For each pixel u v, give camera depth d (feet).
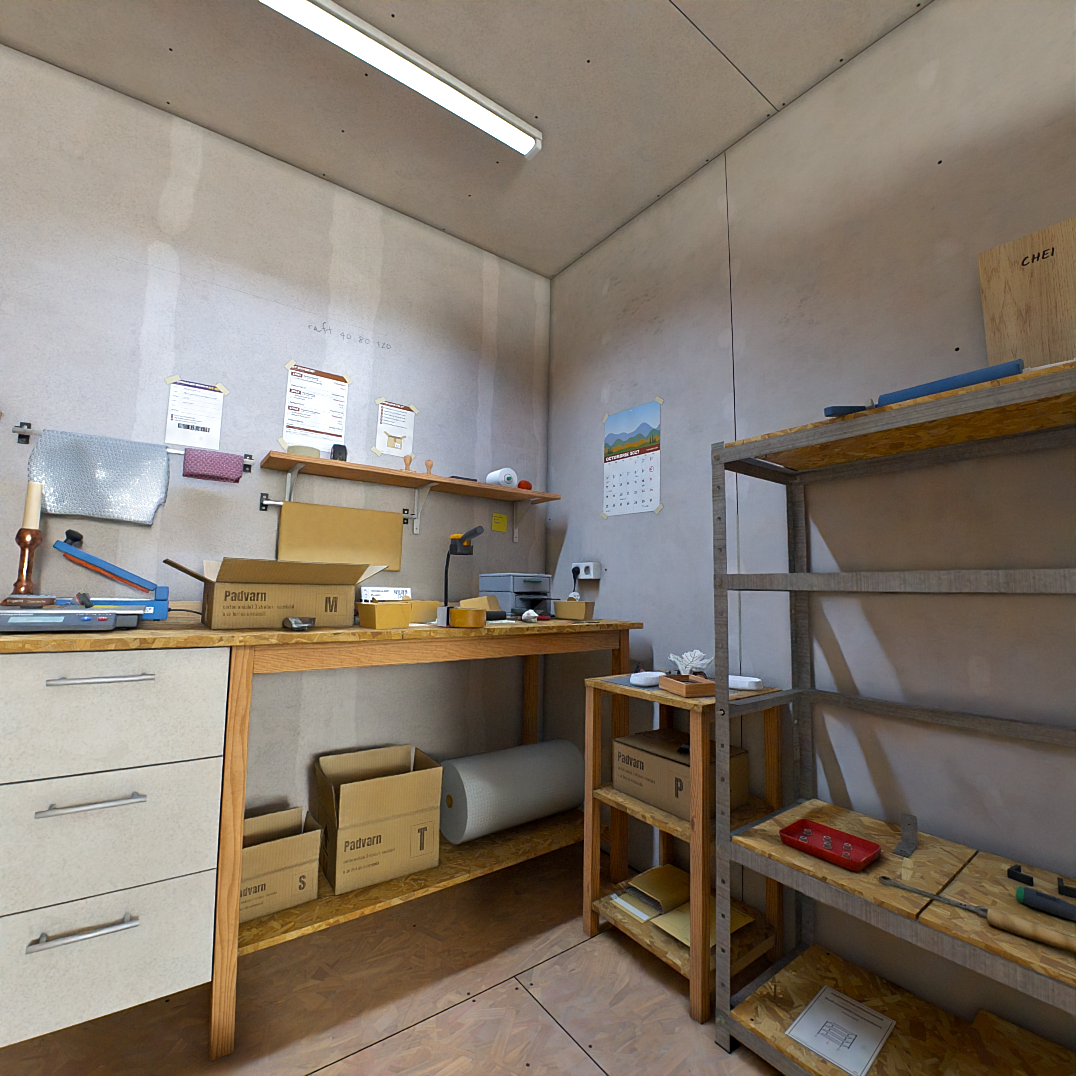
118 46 4.675
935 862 3.360
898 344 4.264
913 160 4.249
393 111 5.423
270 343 5.877
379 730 6.276
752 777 5.002
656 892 4.892
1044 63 3.559
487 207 6.849
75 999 3.018
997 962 2.483
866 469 4.350
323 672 5.950
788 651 4.826
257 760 5.477
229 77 5.021
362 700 6.185
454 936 4.837
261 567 3.997
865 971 3.989
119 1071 3.276
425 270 7.131
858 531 4.415
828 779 4.437
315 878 4.398
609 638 5.936
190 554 5.269
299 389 6.025
